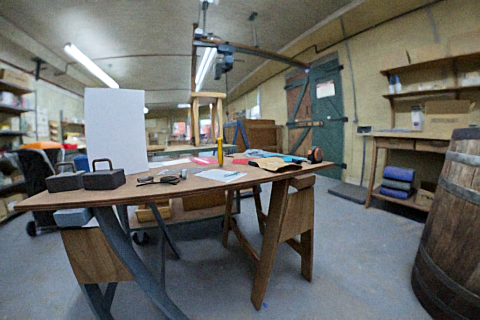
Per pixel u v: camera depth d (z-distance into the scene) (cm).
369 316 35.5
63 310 28.2
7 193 78.8
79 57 161.5
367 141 183.4
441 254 26.6
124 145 48.5
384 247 74.4
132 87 478.7
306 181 47.8
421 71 94.3
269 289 65.3
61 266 52.5
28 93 105.6
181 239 112.7
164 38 244.5
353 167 210.2
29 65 134.8
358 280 57.4
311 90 274.3
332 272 68.9
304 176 48.2
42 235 71.2
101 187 31.4
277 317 47.9
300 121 319.0
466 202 21.2
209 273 78.6
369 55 150.6
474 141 20.1
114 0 114.8
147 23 186.7
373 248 77.5
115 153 45.9
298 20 209.8
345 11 155.9
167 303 38.3
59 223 19.5
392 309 33.3
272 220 53.5
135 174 50.7
